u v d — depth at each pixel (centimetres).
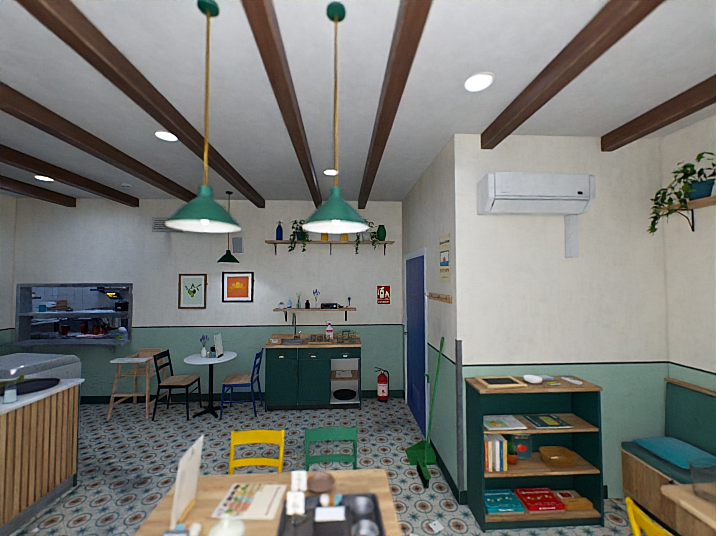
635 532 131.6
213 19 139.7
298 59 165.2
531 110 192.3
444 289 274.3
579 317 249.8
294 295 456.1
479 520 217.9
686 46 156.5
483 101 204.7
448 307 264.0
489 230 248.5
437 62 167.7
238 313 450.9
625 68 172.8
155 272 446.9
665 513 211.9
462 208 248.0
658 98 201.7
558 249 250.9
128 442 332.0
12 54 161.1
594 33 137.5
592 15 138.0
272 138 257.9
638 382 250.5
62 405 250.5
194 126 237.4
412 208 398.0
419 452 311.0
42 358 314.4
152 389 440.9
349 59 165.3
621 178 255.9
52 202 416.3
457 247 246.6
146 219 448.9
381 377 441.6
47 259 439.8
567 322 249.2
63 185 385.6
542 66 171.1
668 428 243.9
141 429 360.6
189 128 230.4
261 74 177.3
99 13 136.4
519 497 230.7
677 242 245.6
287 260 457.4
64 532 214.0
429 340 321.1
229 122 231.5
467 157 249.7
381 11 135.7
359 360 418.5
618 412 248.7
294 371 405.1
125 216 447.5
